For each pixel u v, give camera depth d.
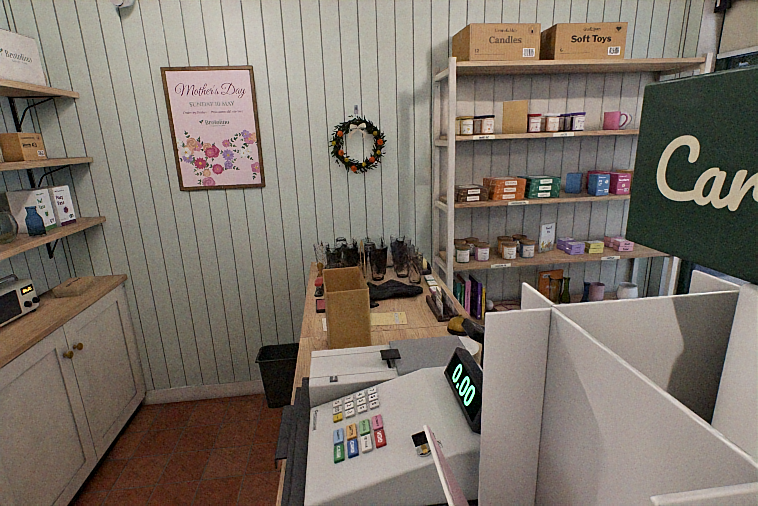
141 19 2.054
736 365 0.195
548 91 2.361
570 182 2.343
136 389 2.411
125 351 2.326
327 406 0.816
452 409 0.705
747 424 0.195
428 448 0.631
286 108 2.239
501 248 2.424
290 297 2.523
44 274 2.132
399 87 2.277
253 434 2.295
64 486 1.761
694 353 0.275
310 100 2.242
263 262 2.446
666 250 0.246
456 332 1.380
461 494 0.257
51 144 2.154
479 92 2.319
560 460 0.252
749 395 0.192
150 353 2.514
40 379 1.662
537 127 2.117
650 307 0.262
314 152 2.316
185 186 2.275
